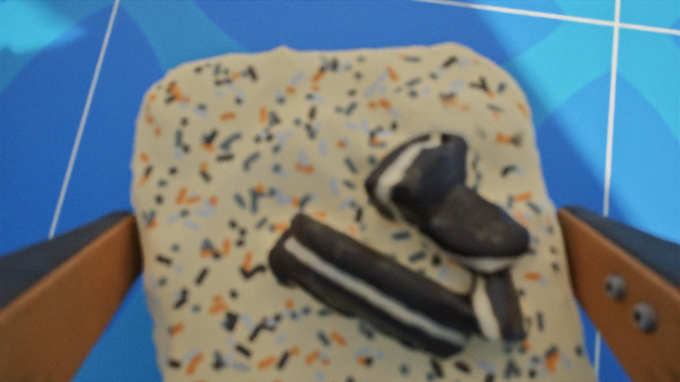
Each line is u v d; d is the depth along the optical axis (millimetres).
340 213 94
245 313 92
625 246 81
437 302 79
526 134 97
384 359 89
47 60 148
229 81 99
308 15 149
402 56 101
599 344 127
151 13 150
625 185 136
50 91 145
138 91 145
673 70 142
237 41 147
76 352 80
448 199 89
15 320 65
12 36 149
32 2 152
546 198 97
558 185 136
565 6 147
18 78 147
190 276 92
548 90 142
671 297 67
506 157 96
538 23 146
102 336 131
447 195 89
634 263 76
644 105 140
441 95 96
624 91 141
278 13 149
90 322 84
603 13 146
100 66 147
